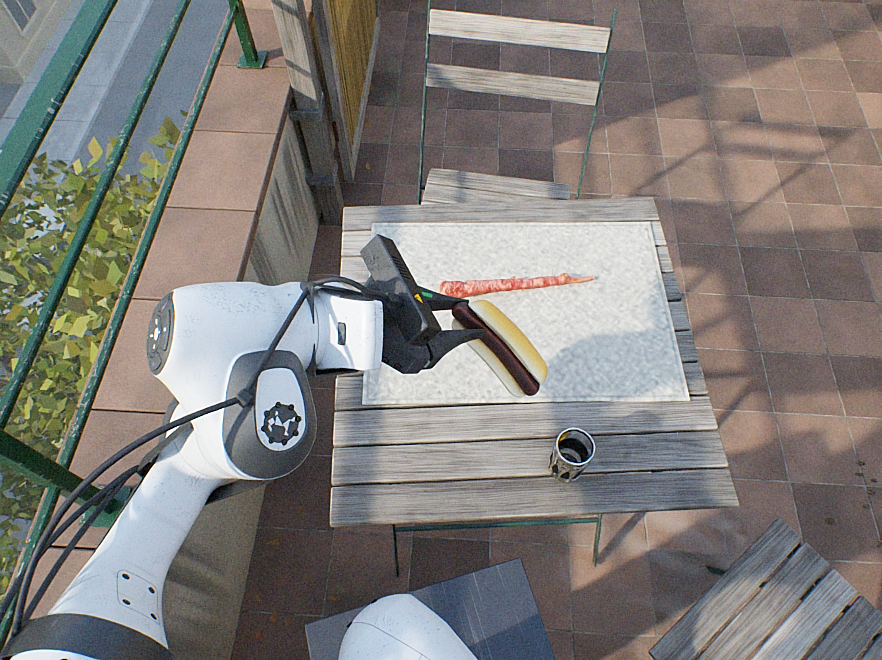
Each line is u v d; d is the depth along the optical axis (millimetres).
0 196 778
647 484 931
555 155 2278
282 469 540
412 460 947
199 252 1361
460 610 934
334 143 2288
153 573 548
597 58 2554
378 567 1562
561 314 1073
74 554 1046
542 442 962
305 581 1544
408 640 567
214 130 1553
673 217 2138
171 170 1258
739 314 1943
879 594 1539
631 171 2241
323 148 1815
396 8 2712
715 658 1046
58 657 422
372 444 964
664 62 2545
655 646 1055
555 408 991
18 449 837
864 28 2668
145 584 531
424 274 1113
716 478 936
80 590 482
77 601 466
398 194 2178
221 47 1455
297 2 1440
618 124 2361
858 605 1089
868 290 1991
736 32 2647
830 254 2062
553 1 2746
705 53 2577
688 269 2027
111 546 537
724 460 950
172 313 506
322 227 2102
